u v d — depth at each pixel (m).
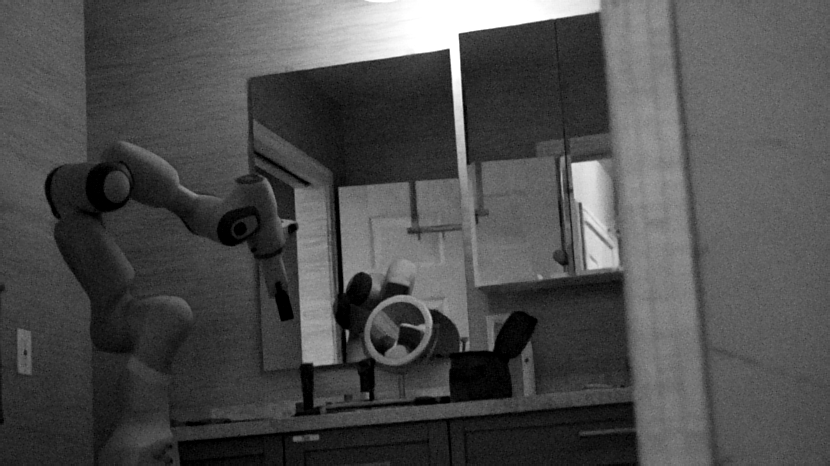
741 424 1.692
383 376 4.422
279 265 3.990
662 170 1.745
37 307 4.398
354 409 3.950
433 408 3.788
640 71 1.773
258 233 3.951
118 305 3.707
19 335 4.279
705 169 1.747
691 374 1.698
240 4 4.727
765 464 1.678
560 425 3.725
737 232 1.726
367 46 4.598
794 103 1.734
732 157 1.741
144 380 3.665
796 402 1.681
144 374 3.663
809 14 1.745
